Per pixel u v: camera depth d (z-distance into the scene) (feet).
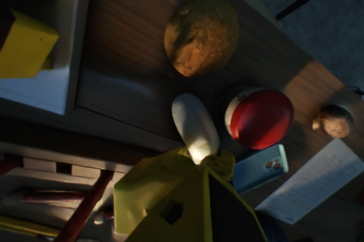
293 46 0.473
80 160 0.415
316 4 2.557
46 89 0.377
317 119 0.588
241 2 0.400
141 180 0.200
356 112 0.638
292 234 1.058
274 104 0.327
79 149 0.434
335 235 1.181
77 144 0.451
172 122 0.526
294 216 0.942
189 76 0.445
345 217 1.067
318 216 0.998
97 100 0.454
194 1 0.328
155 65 0.436
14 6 0.302
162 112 0.504
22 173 0.405
